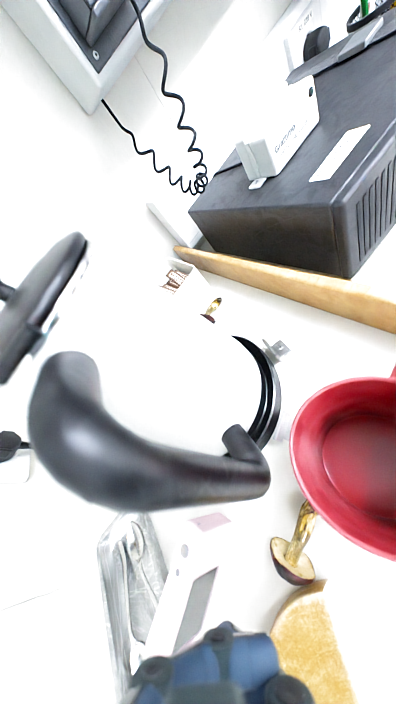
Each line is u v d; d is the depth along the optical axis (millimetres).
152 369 126
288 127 222
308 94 217
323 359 226
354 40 251
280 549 167
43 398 69
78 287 98
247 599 180
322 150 215
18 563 239
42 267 103
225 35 348
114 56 235
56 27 209
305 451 140
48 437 60
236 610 182
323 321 243
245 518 207
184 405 149
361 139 189
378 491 158
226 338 200
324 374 219
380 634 135
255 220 262
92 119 312
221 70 366
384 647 132
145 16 234
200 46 338
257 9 354
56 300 96
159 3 236
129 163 358
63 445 60
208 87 367
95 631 234
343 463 177
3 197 301
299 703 69
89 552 291
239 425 191
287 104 214
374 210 198
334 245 213
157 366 128
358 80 229
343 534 93
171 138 373
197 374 151
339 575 155
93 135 320
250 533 199
